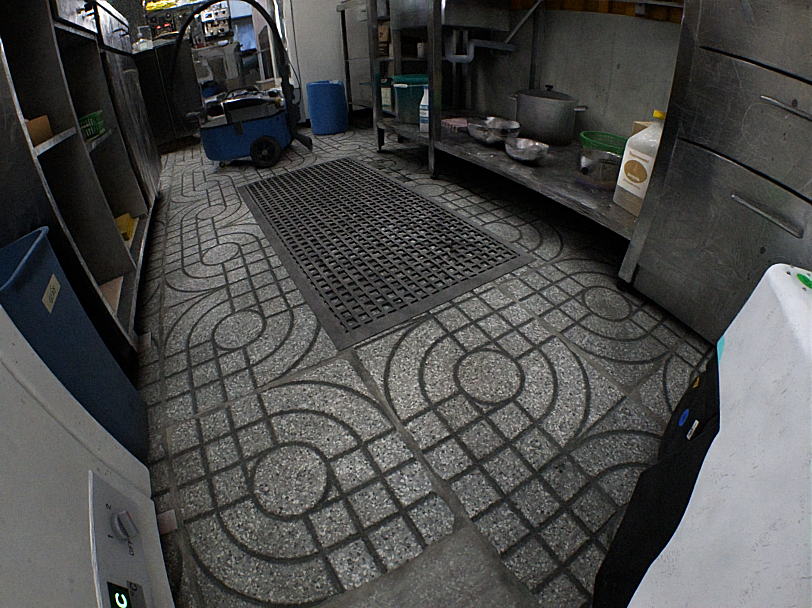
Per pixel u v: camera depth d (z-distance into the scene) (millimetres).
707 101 448
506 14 1162
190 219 1273
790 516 131
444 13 1062
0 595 97
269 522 453
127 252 754
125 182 986
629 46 970
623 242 1016
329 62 2133
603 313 768
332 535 442
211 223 1222
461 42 1701
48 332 327
